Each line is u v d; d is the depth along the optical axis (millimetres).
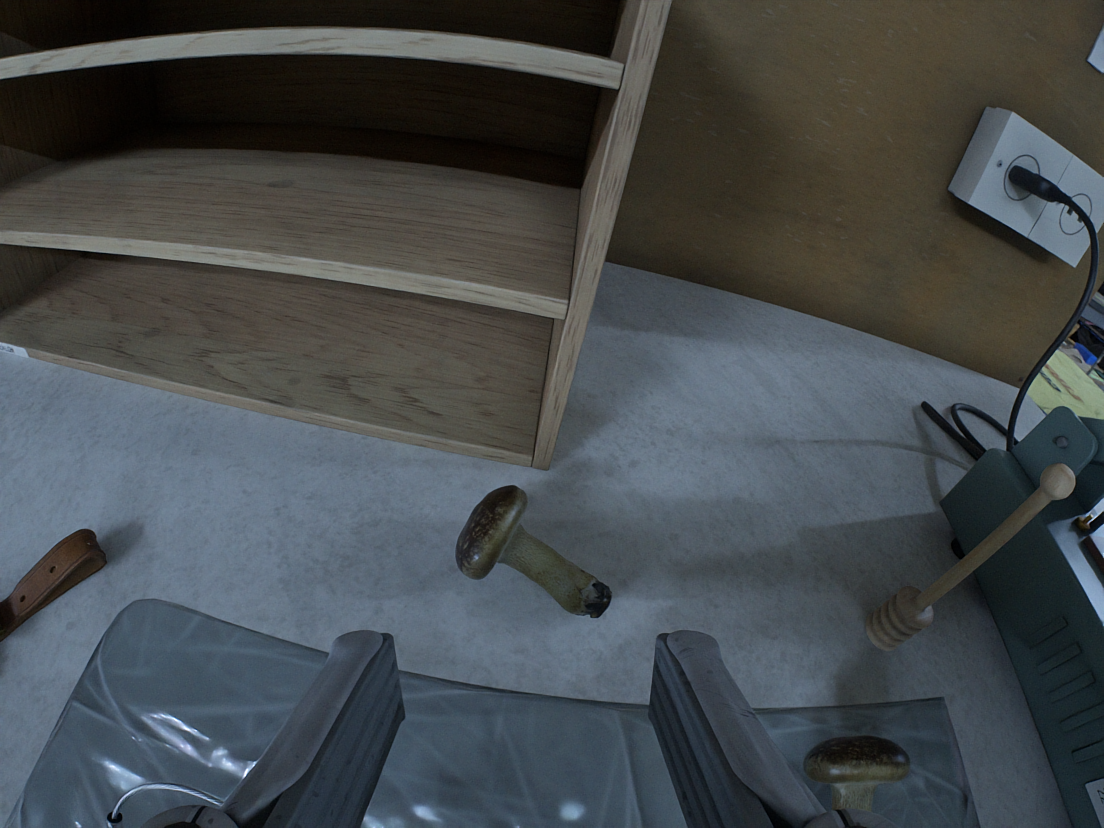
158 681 118
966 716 150
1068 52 227
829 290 416
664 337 330
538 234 205
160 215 172
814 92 304
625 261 421
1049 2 208
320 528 176
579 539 197
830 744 124
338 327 260
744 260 408
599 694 150
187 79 291
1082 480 185
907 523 236
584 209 186
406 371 242
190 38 105
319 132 304
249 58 285
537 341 283
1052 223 296
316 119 321
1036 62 241
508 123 322
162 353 217
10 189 185
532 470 220
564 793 123
